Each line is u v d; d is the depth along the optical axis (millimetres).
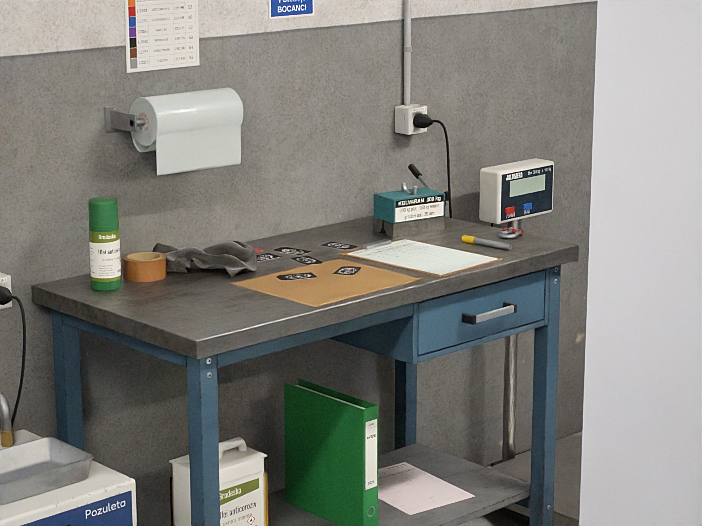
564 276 4965
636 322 1734
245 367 4118
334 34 4130
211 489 3333
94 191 3701
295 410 3987
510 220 4478
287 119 4070
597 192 1745
